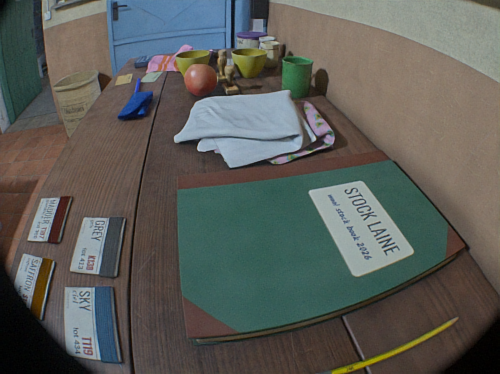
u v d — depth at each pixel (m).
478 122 0.248
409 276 0.208
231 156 0.405
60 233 0.248
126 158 0.406
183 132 0.444
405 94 0.387
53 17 1.621
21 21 2.088
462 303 0.185
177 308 0.205
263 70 0.825
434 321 0.177
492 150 0.228
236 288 0.206
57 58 1.827
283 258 0.237
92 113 0.548
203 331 0.165
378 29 0.427
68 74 1.942
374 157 0.386
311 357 0.167
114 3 1.657
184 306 0.184
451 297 0.197
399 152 0.416
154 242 0.272
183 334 0.181
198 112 0.502
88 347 0.135
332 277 0.217
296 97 0.636
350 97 0.559
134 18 1.794
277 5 0.967
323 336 0.186
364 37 0.474
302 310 0.188
